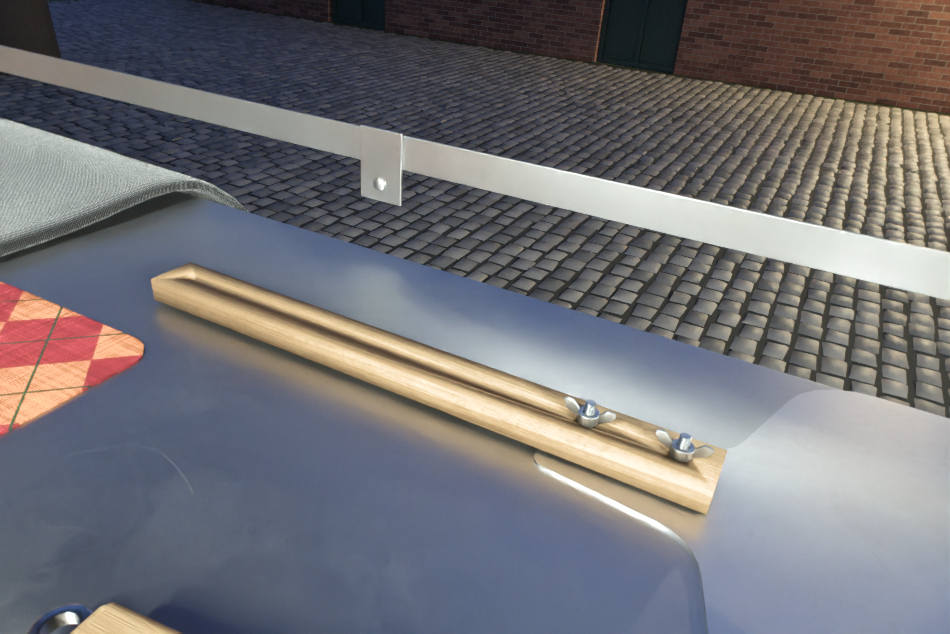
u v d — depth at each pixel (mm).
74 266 530
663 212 474
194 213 637
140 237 584
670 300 3935
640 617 291
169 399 396
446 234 4558
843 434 408
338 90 8037
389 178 568
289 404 400
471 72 9627
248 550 307
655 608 295
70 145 706
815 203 5570
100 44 9405
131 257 550
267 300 465
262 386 413
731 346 3521
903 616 299
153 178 642
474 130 6904
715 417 416
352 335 433
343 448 370
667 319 3706
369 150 567
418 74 9208
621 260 4380
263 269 547
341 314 494
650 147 6765
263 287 521
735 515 344
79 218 572
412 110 7417
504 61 10566
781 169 6359
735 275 4296
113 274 523
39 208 580
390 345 426
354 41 11237
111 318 468
